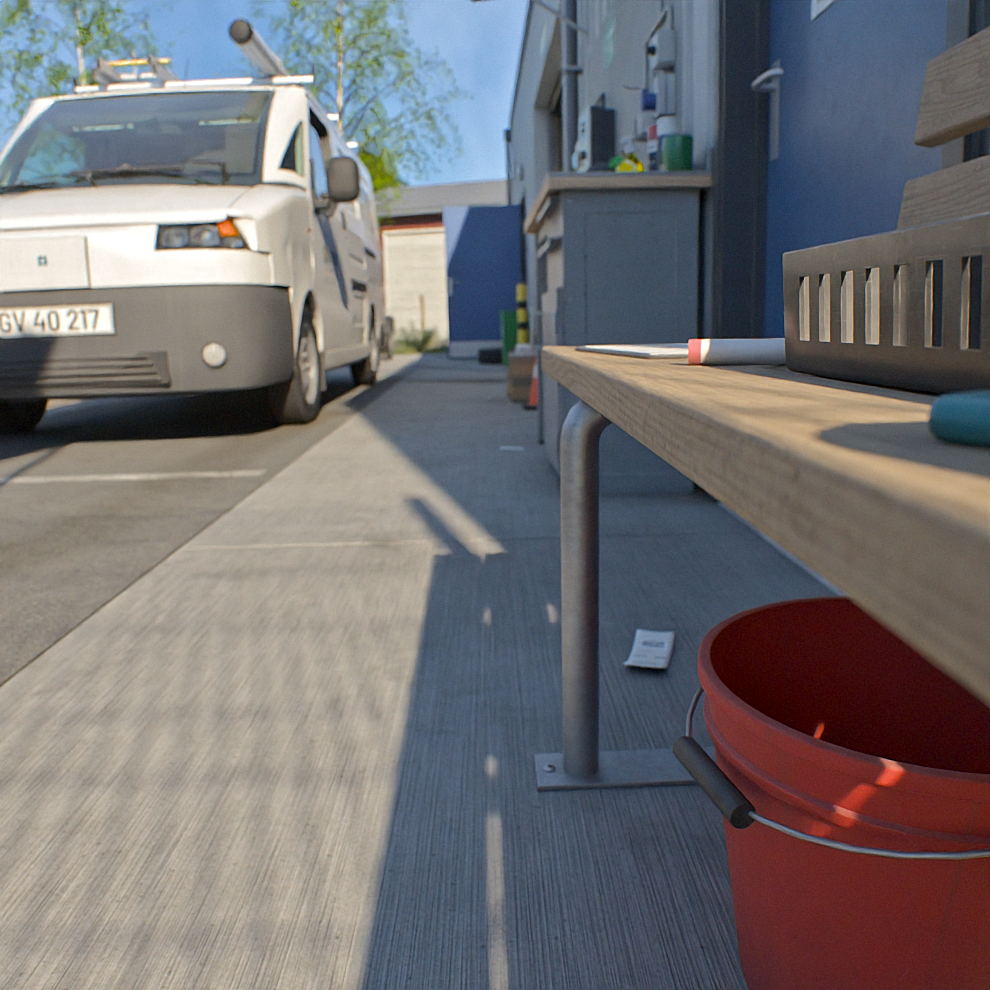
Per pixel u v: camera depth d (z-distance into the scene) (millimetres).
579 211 2229
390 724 1046
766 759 505
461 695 1125
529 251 9802
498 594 1542
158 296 3276
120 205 3391
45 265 3215
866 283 363
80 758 969
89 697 1134
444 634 1349
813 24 1757
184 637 1356
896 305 342
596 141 3670
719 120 2094
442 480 2676
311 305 4492
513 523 2082
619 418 455
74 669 1231
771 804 511
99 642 1339
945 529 135
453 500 2370
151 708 1100
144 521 2197
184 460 3222
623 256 2256
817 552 189
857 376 380
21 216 3316
